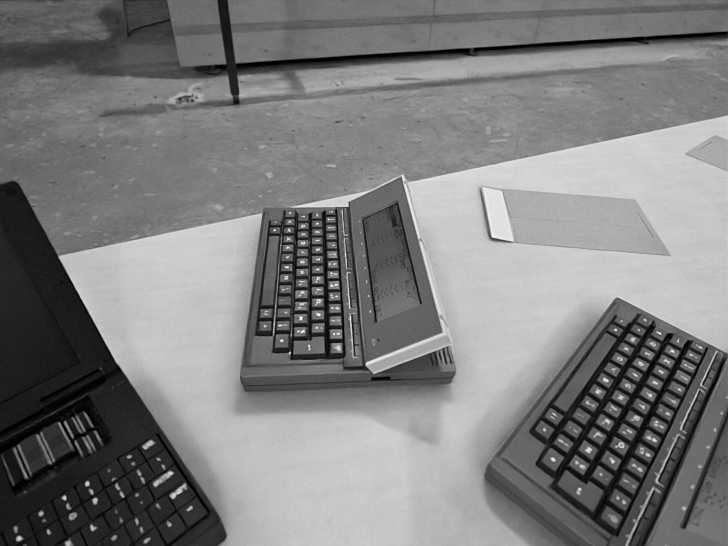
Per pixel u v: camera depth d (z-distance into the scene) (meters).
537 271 0.657
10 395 0.406
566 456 0.416
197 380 0.498
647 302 0.621
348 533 0.394
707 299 0.630
